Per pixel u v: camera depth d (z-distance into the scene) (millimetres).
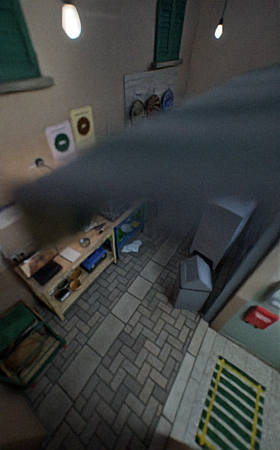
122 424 1926
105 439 1861
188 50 3260
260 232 78
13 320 2165
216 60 3262
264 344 2104
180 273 2408
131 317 2629
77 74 1819
